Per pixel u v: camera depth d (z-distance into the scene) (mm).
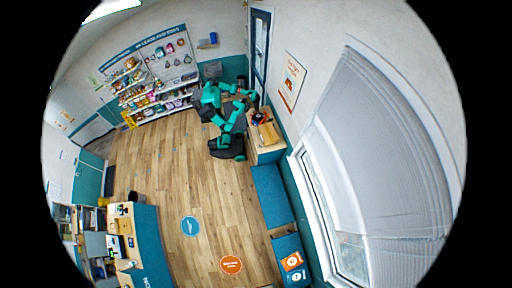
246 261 1632
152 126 2760
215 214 1974
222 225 1897
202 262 1580
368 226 433
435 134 128
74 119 1482
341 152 613
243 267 1581
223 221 1928
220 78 2840
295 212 1744
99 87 1487
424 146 180
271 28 960
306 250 1484
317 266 1142
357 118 454
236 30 1859
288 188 1870
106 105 1931
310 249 1338
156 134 2651
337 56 480
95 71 1148
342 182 640
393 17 121
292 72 956
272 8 765
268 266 1591
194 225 1866
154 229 1574
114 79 1440
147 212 1580
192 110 2948
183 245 1687
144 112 2562
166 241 1680
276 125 1658
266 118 1706
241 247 1742
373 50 260
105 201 1692
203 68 2451
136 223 1241
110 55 1145
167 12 1101
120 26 829
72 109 1248
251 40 1729
